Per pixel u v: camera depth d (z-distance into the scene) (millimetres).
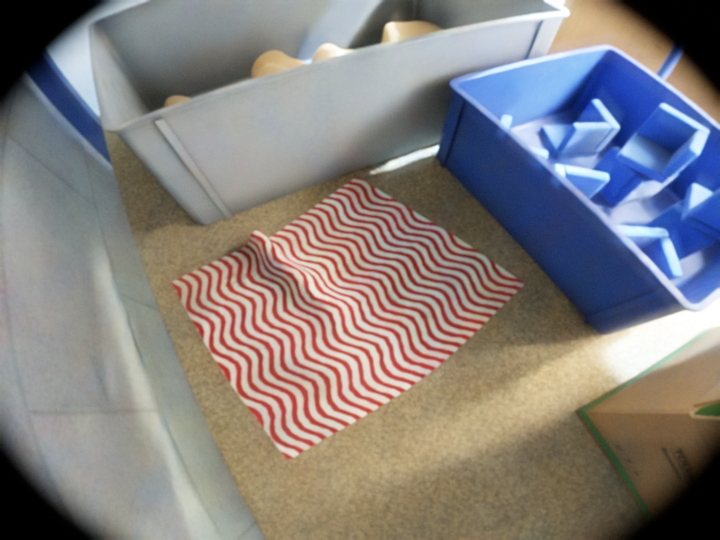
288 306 413
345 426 355
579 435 346
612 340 390
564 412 357
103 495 240
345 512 320
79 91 594
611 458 324
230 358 387
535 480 329
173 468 355
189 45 493
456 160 463
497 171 401
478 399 366
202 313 411
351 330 398
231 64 556
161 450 357
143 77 506
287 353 389
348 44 616
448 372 379
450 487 329
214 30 489
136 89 515
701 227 363
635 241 382
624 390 337
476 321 402
